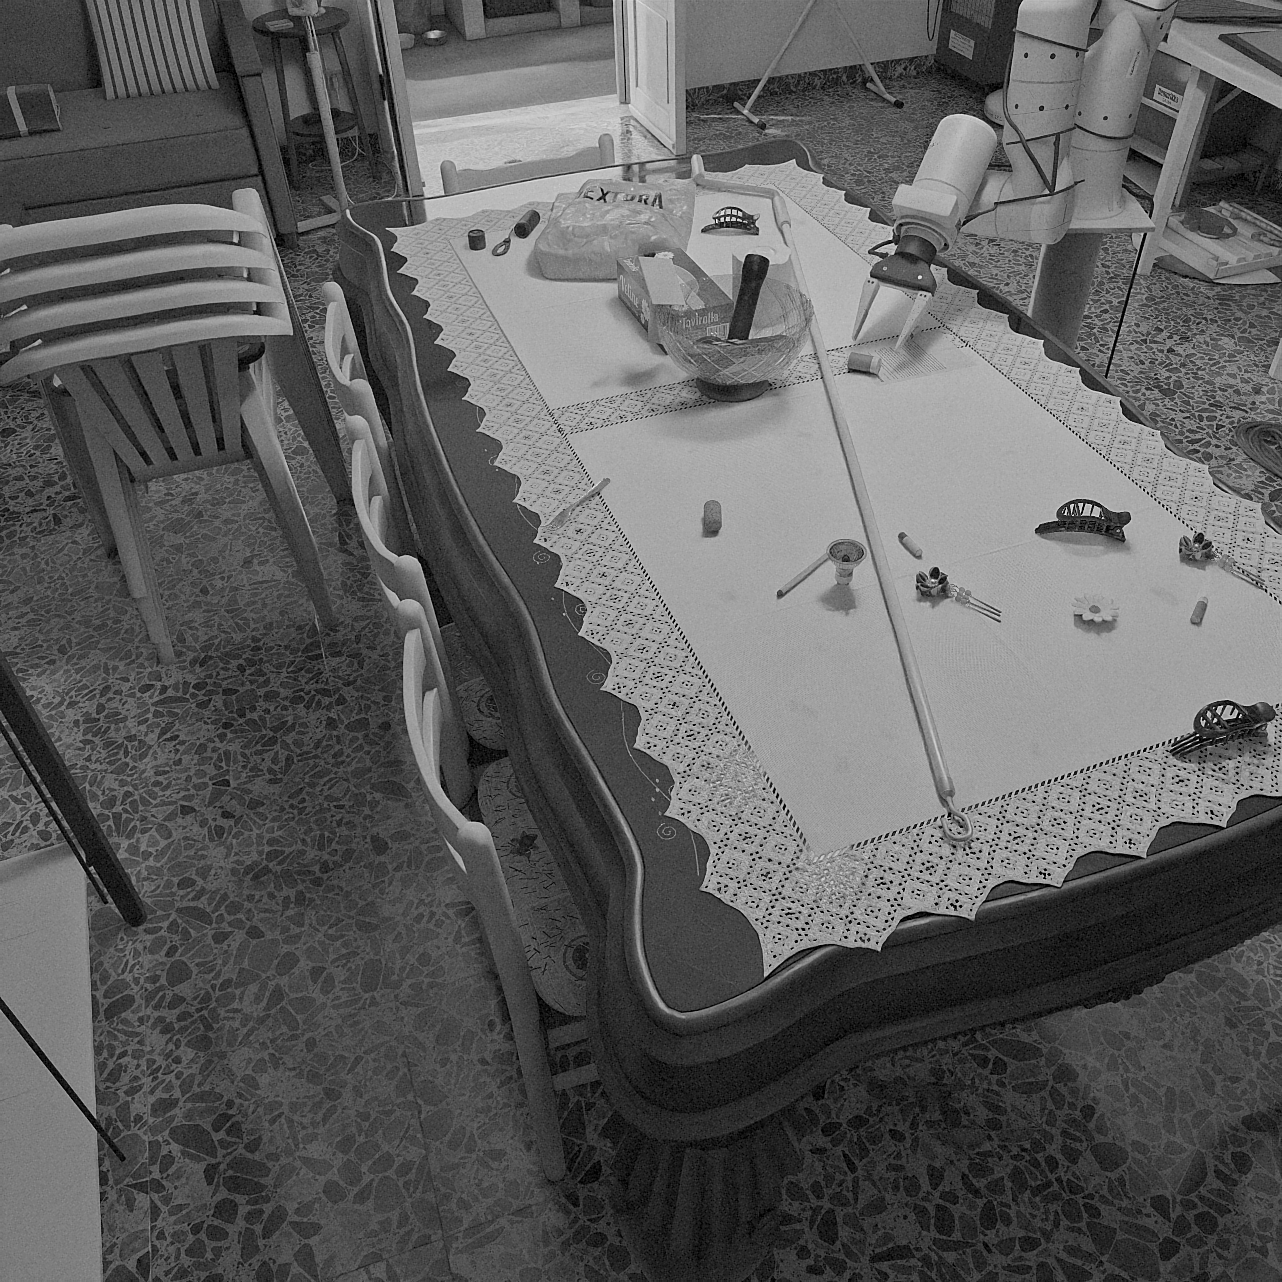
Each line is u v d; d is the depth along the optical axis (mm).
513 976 1299
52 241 1841
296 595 2702
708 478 1618
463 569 1585
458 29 6124
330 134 4094
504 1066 1827
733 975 1041
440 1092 1798
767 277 1881
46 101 3789
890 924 1074
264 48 4455
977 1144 1717
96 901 2079
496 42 5964
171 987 1946
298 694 2458
